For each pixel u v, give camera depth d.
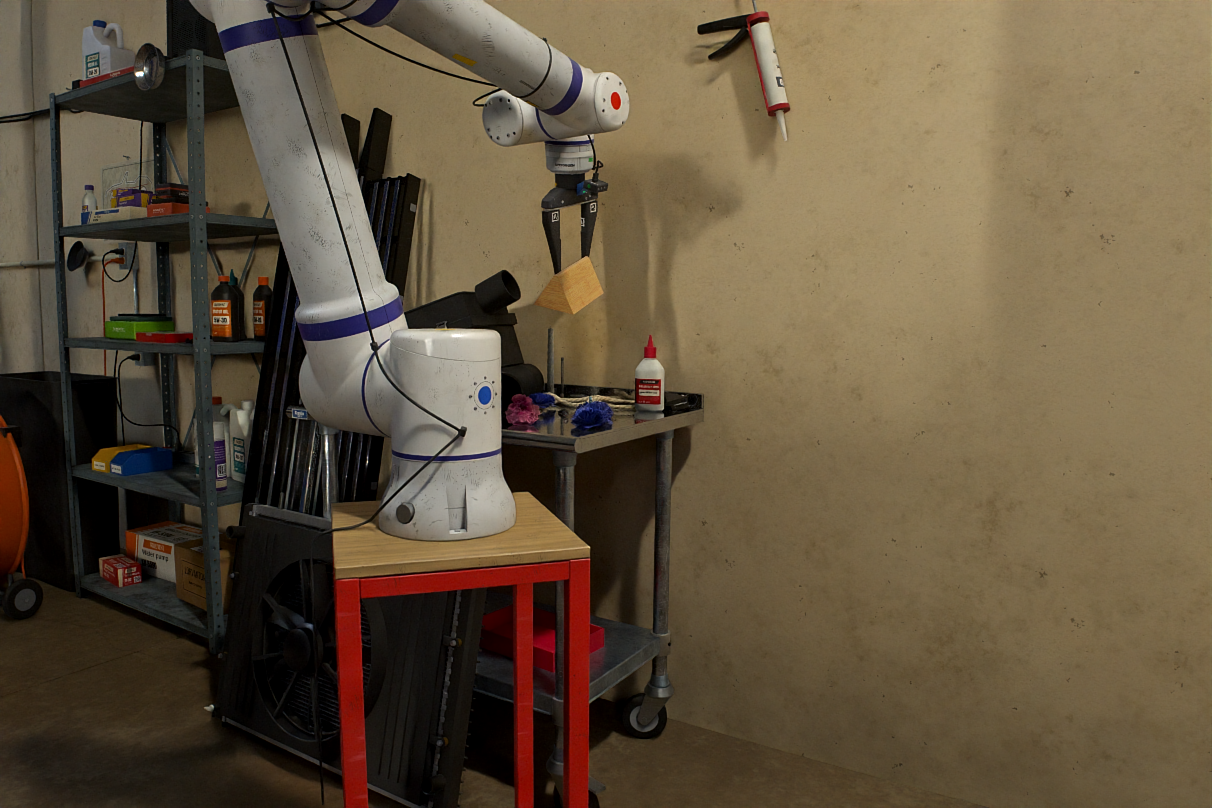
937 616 1.951
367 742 1.924
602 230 2.343
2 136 4.247
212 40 2.628
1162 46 1.609
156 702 2.392
